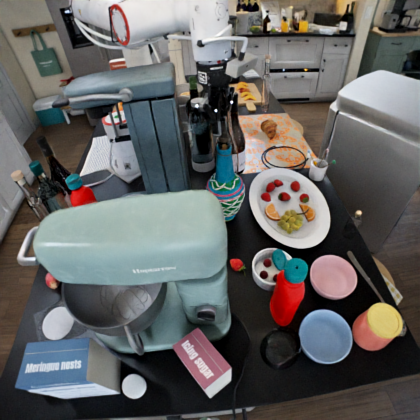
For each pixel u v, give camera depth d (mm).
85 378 389
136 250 361
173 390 514
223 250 390
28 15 2740
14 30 2813
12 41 2906
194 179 983
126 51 812
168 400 500
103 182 1007
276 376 522
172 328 579
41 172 675
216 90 557
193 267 387
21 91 3135
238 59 478
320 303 629
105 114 606
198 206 403
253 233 796
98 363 445
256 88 1506
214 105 574
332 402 1165
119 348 551
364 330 499
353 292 640
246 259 736
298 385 505
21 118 3138
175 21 494
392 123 1204
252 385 513
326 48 2832
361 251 723
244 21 2645
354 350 541
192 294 459
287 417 1140
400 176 1299
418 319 1401
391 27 2805
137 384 509
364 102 1279
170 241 365
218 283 442
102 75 578
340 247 739
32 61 3105
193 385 520
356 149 1435
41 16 2764
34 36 2901
